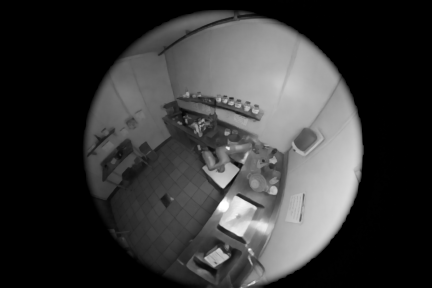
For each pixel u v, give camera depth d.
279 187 0.891
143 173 1.700
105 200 0.731
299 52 0.288
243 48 0.546
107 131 0.703
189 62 0.976
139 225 0.865
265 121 1.131
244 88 0.958
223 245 0.594
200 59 0.871
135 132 1.411
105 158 0.800
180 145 2.455
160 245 0.741
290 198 0.592
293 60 0.386
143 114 1.416
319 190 0.321
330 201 0.198
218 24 0.318
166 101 1.811
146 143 1.678
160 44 0.543
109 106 0.613
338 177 0.208
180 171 1.893
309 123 0.709
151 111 1.578
